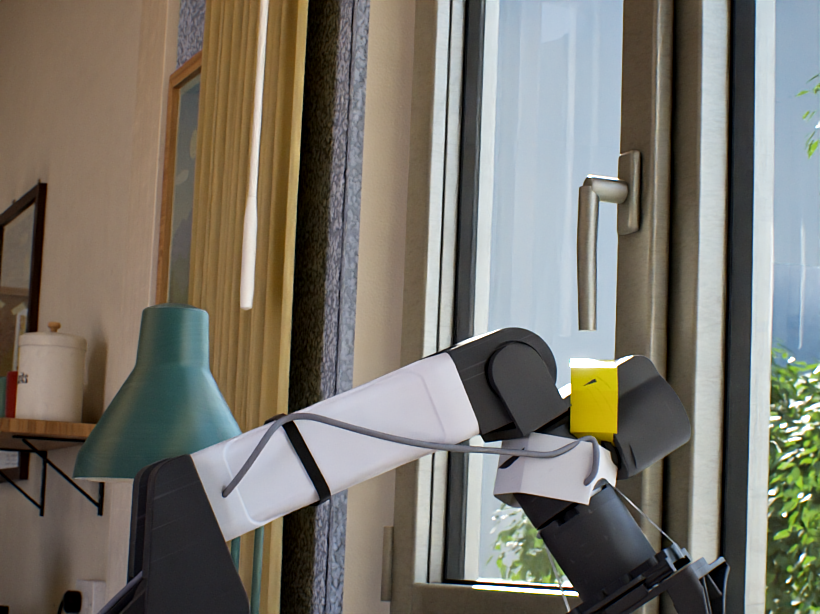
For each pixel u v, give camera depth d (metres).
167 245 2.843
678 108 1.635
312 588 2.149
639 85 1.656
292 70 2.210
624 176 1.646
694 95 1.611
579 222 1.625
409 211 2.130
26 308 3.862
